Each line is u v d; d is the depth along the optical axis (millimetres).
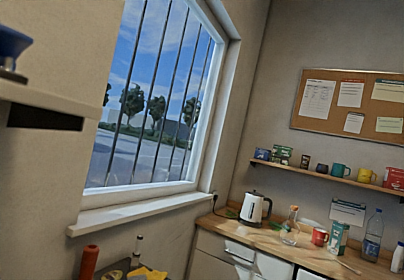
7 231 555
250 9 1673
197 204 1503
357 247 1619
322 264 1234
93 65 671
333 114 1767
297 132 1872
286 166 1670
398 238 1547
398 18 1662
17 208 565
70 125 420
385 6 1702
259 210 1631
